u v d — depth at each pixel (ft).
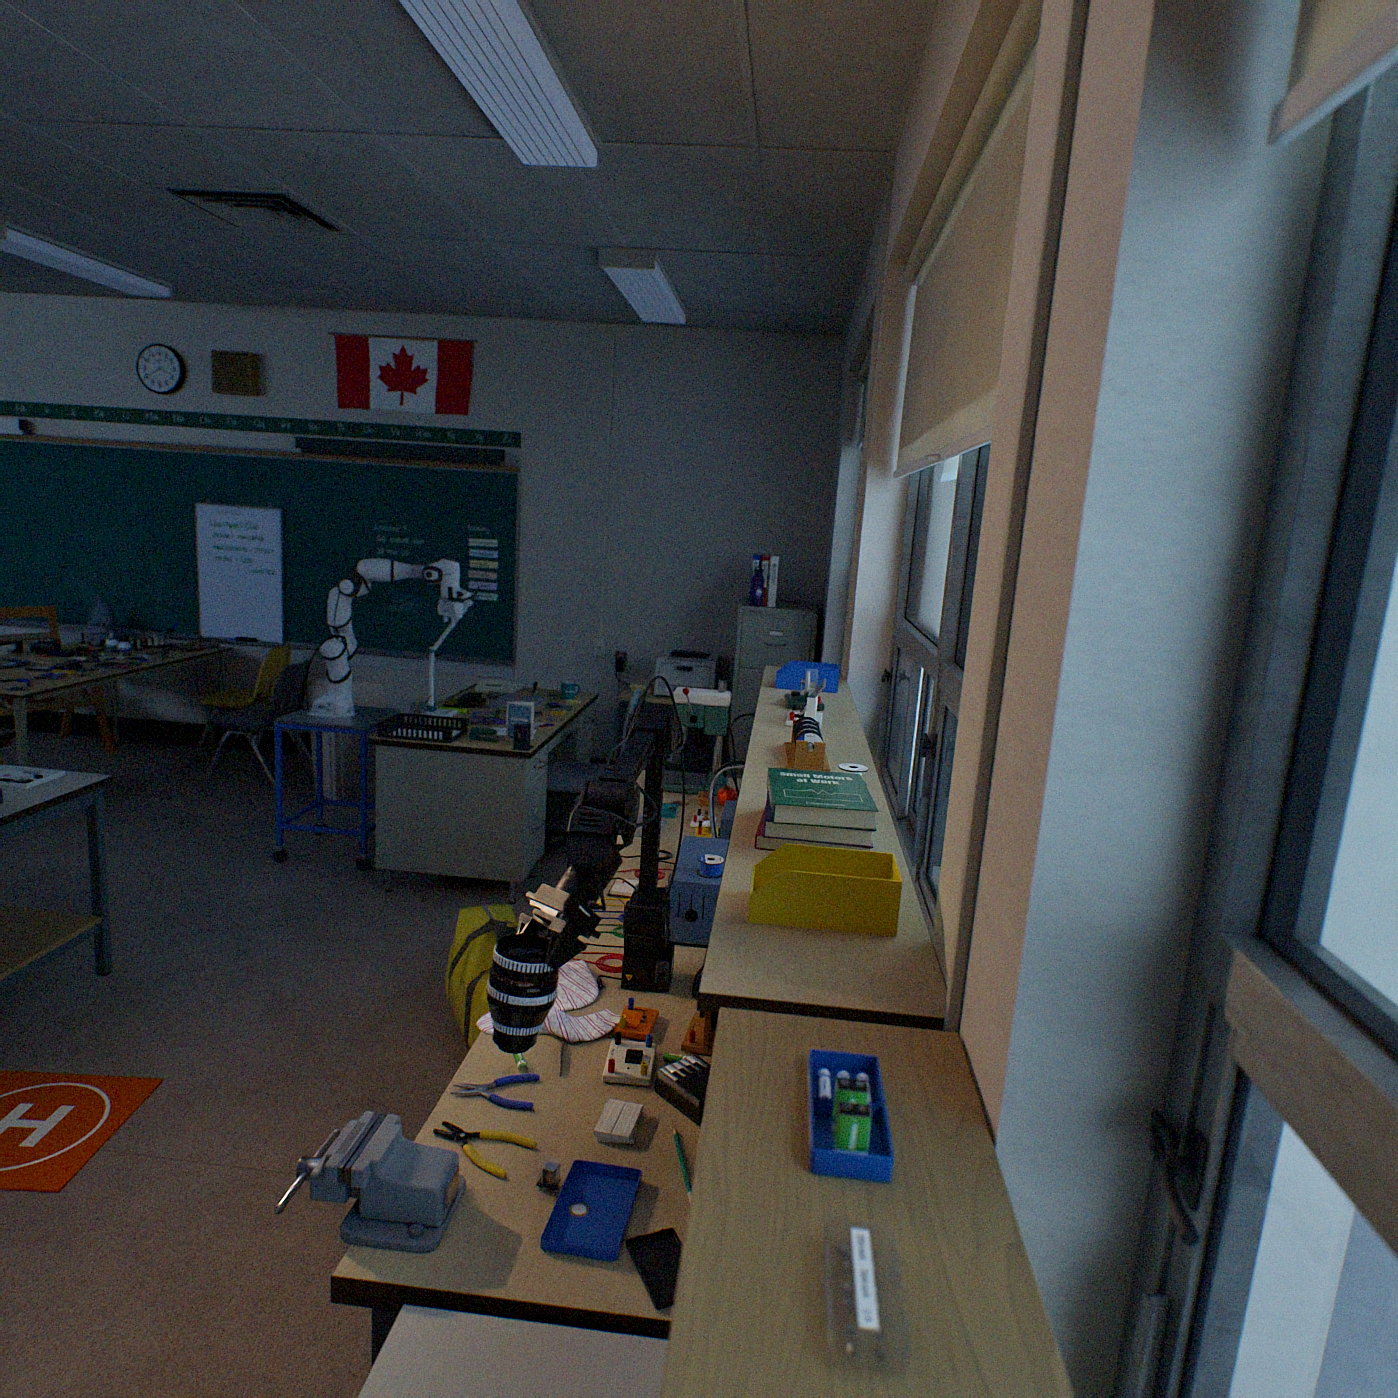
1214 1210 2.404
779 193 11.090
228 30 8.003
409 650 21.201
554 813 18.993
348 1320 7.088
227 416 20.649
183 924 13.207
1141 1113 2.664
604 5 7.182
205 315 20.303
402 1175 4.038
